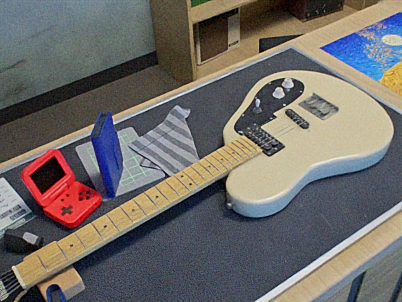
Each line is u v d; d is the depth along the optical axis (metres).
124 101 2.740
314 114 0.991
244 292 0.748
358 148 0.914
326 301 0.860
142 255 0.807
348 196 0.884
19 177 0.958
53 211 0.861
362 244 0.814
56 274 0.752
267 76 1.108
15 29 2.378
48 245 0.794
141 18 2.763
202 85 1.164
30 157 0.998
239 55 2.904
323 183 0.911
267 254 0.798
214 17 2.703
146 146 0.998
